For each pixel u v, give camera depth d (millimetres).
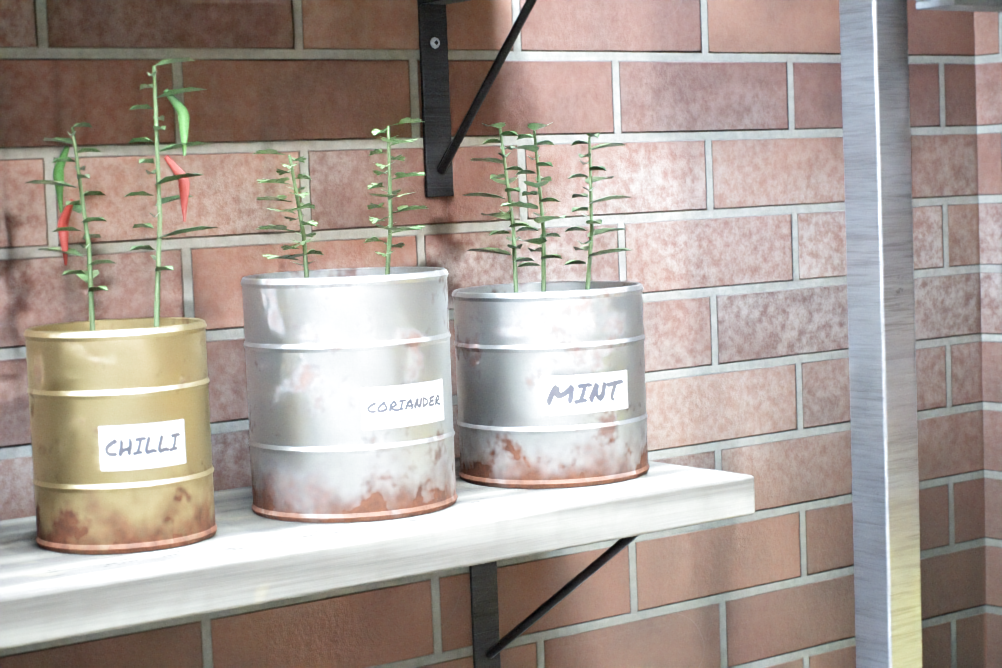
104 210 1523
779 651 1975
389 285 1406
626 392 1548
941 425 2106
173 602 1258
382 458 1411
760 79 1929
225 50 1580
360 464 1407
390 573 1356
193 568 1267
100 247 1522
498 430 1538
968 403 2130
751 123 1924
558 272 1789
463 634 1742
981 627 2158
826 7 1979
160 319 1424
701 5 1880
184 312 1568
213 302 1583
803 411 1981
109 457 1314
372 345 1402
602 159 1815
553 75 1777
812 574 1998
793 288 1966
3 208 1474
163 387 1325
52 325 1399
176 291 1563
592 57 1803
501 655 1768
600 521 1465
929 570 2104
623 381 1545
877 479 1599
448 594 1731
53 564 1293
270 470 1431
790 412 1971
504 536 1413
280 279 1409
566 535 1447
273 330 1415
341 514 1408
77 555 1322
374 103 1666
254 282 1426
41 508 1345
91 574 1254
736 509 1547
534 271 1773
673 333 1874
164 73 1549
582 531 1456
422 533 1371
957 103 2101
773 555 1965
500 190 1747
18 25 1475
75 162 1383
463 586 1740
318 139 1635
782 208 1953
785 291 1960
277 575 1303
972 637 2150
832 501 2011
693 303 1888
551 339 1520
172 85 1553
